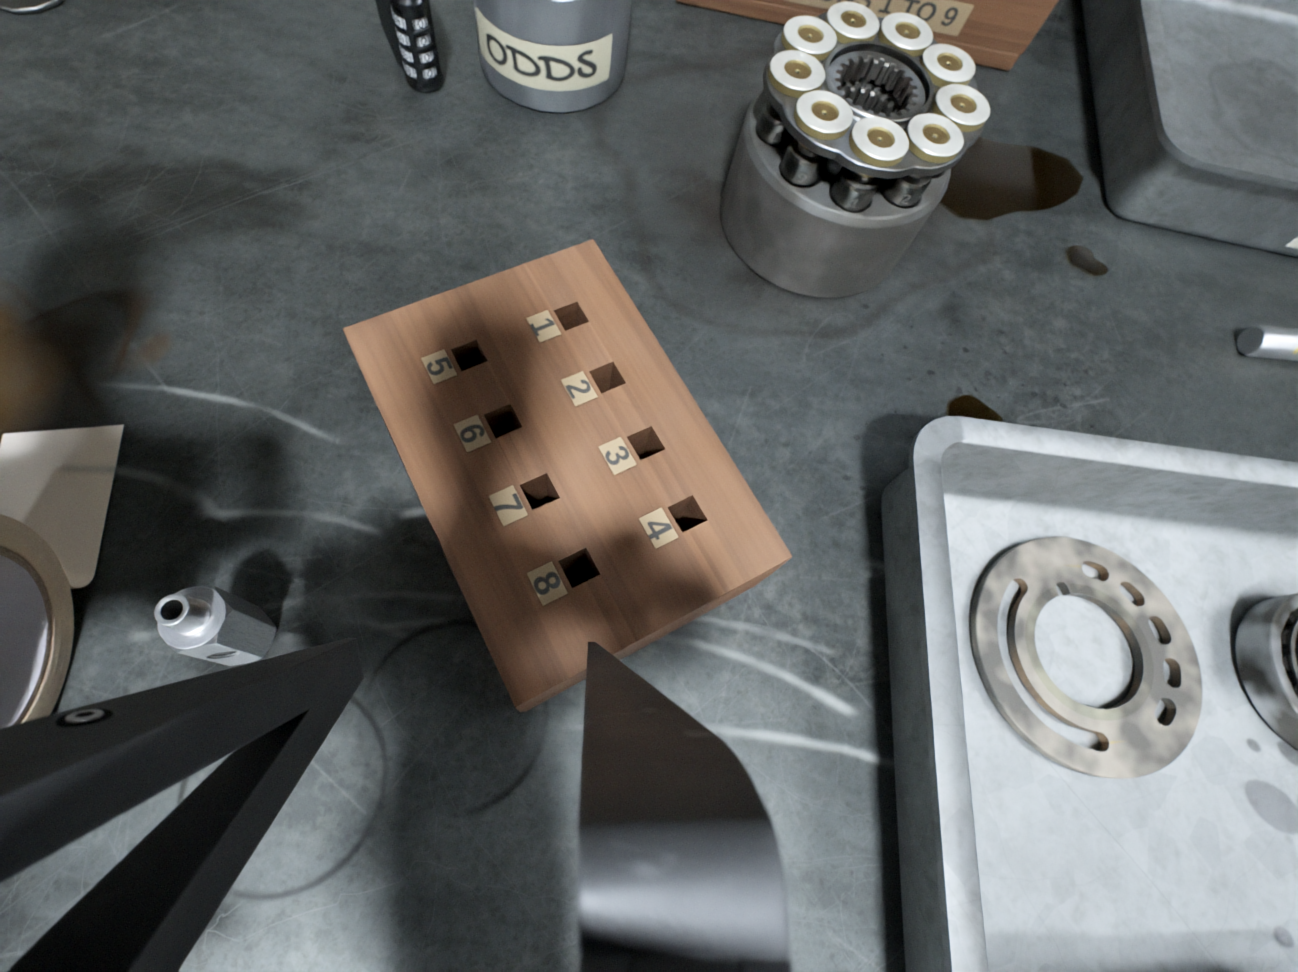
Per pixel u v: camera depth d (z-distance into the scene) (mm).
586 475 236
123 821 219
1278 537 301
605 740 87
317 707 127
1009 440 252
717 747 84
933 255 349
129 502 257
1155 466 255
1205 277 365
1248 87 428
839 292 325
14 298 284
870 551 283
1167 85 344
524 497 231
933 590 226
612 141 355
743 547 233
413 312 254
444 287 309
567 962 217
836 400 309
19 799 74
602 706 100
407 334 250
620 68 358
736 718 252
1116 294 353
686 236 336
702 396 302
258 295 297
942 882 194
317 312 297
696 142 361
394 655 247
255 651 233
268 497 264
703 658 259
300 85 346
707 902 61
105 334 282
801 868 235
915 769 231
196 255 301
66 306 284
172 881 99
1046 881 239
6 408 265
